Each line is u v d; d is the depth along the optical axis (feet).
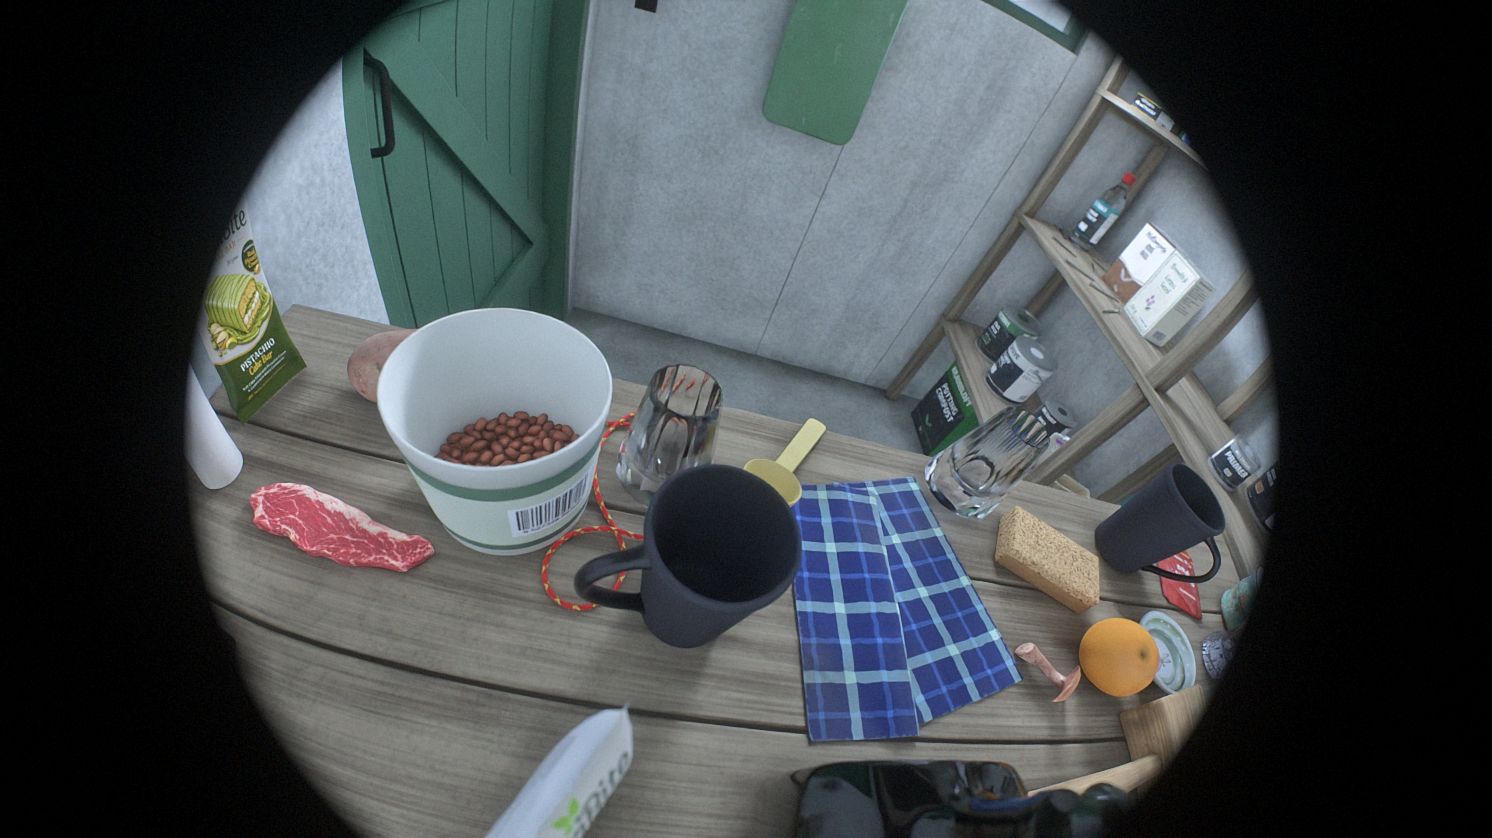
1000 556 1.476
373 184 1.661
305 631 0.861
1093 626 1.315
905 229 4.742
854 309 5.533
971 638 1.295
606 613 1.080
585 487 1.070
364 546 0.976
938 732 1.106
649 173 4.495
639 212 4.810
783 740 1.009
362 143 1.510
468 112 2.589
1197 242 3.319
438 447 1.116
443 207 2.670
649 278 5.406
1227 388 2.957
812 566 1.300
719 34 3.550
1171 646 1.441
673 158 4.373
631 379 5.297
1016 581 1.475
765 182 4.496
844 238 4.877
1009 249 4.613
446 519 0.971
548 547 1.137
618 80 3.859
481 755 0.836
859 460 1.615
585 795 0.426
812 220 4.758
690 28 3.525
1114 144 3.810
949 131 3.976
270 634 0.827
